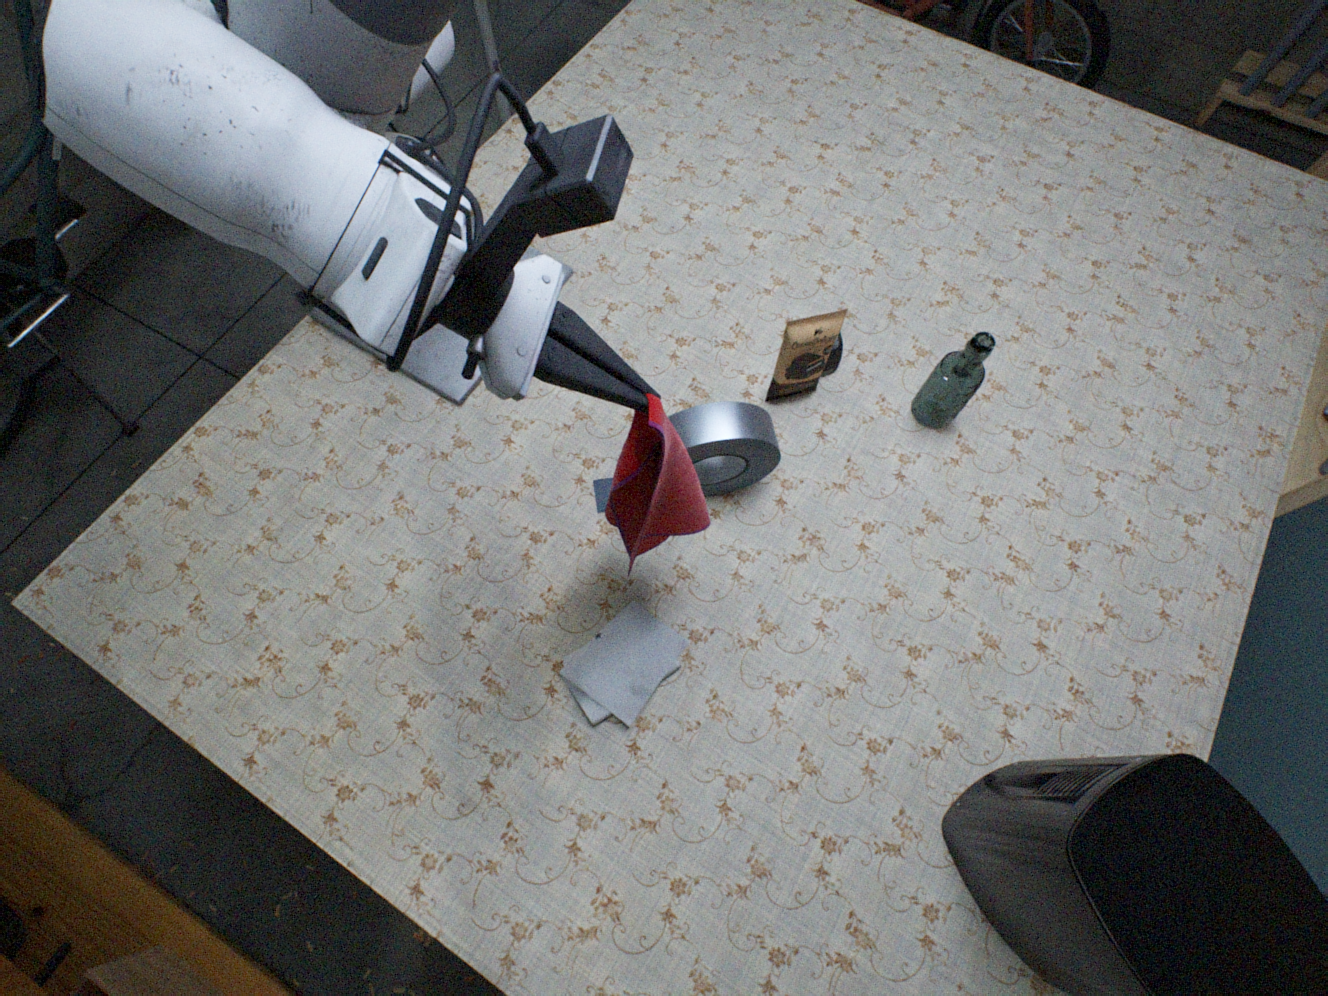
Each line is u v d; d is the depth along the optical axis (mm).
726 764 755
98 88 268
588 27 2391
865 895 706
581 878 708
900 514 878
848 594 834
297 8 305
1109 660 807
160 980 1045
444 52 711
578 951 683
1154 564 856
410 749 755
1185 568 855
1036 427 932
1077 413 942
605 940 687
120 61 268
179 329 1855
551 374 410
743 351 975
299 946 1296
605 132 286
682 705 779
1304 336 1001
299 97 307
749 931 692
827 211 1084
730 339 983
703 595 831
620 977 675
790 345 812
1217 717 783
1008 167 1130
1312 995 470
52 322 1857
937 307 1012
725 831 728
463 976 1281
